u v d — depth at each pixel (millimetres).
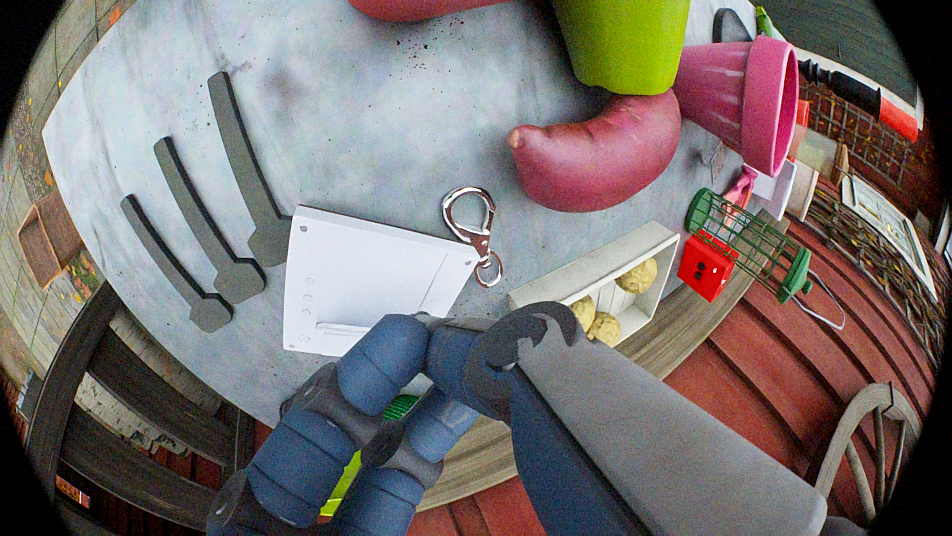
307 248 146
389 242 166
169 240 118
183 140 95
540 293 257
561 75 166
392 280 186
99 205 70
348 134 143
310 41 103
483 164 187
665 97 133
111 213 80
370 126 146
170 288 132
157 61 58
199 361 172
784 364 274
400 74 134
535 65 157
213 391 373
